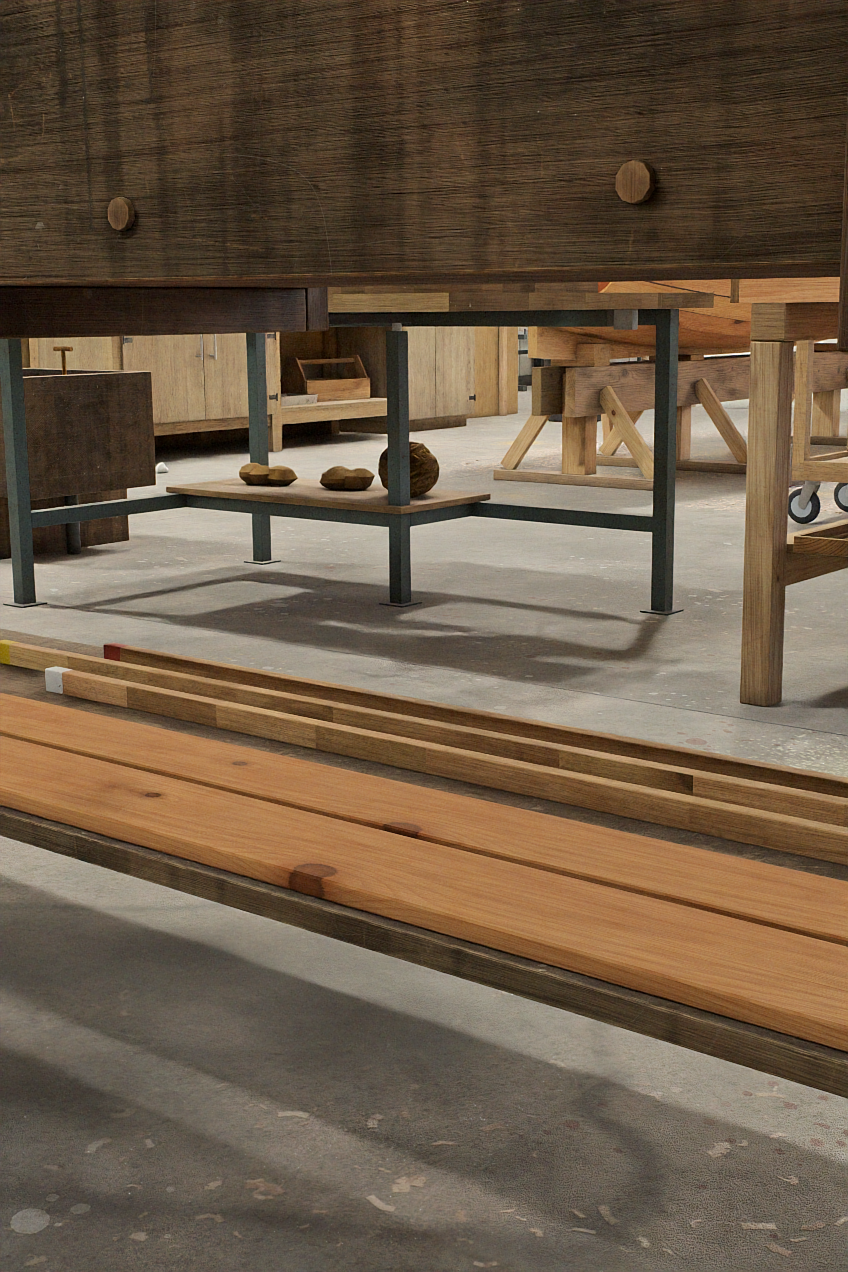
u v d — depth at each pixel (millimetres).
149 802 1337
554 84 950
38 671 1897
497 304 3263
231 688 1702
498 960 1051
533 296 3356
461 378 10207
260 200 1108
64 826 1328
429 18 998
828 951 1018
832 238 860
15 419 4137
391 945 1108
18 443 4153
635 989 999
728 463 7356
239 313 1623
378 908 1124
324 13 1048
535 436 7076
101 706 1727
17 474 4161
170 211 1164
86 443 4968
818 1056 915
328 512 4292
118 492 5348
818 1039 925
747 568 3077
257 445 4833
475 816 1305
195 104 1132
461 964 1071
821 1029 922
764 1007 943
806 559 3189
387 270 1049
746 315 6930
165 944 1968
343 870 1171
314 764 1457
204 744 1528
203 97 1126
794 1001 946
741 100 879
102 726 1597
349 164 1055
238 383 8374
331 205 1070
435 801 1345
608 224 942
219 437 9275
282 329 1673
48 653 1883
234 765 1457
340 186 1063
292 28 1067
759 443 3021
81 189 1219
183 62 1133
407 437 4125
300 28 1062
